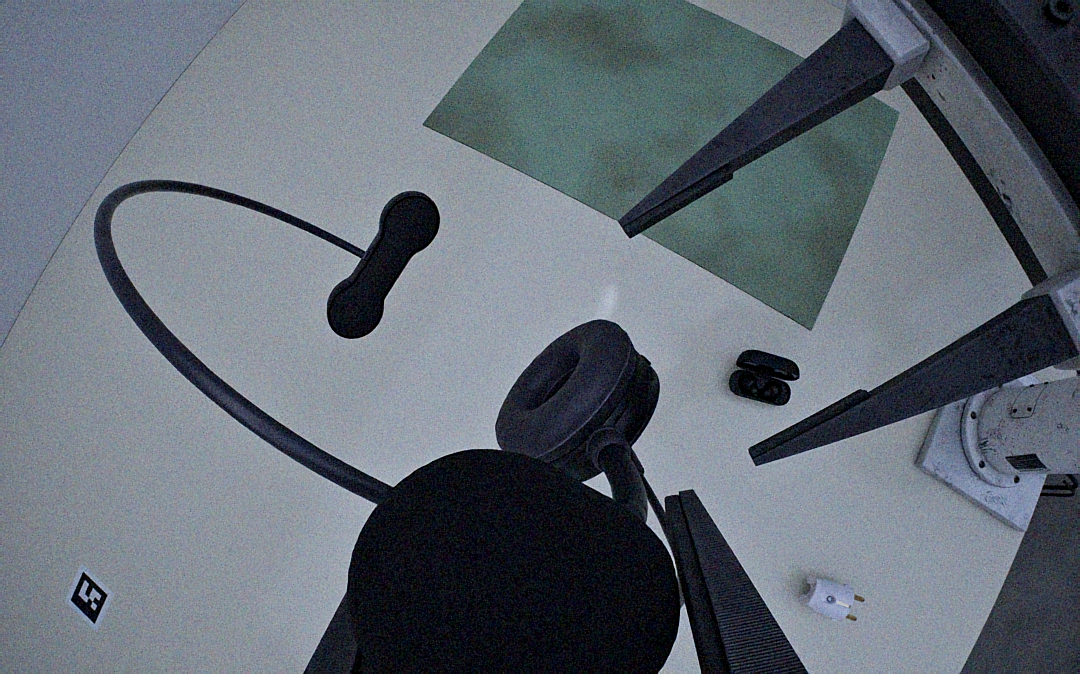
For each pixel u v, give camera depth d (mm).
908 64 115
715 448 542
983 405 509
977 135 114
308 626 524
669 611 57
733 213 586
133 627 528
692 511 68
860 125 603
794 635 501
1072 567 1180
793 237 578
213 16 658
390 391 569
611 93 622
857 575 509
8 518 558
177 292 603
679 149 604
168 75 651
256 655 519
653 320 570
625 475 155
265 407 571
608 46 636
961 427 515
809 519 523
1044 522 1213
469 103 627
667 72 625
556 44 640
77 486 563
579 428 181
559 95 624
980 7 91
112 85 580
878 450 532
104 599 535
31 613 533
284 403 571
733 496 532
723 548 62
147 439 570
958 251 570
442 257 594
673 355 563
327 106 641
